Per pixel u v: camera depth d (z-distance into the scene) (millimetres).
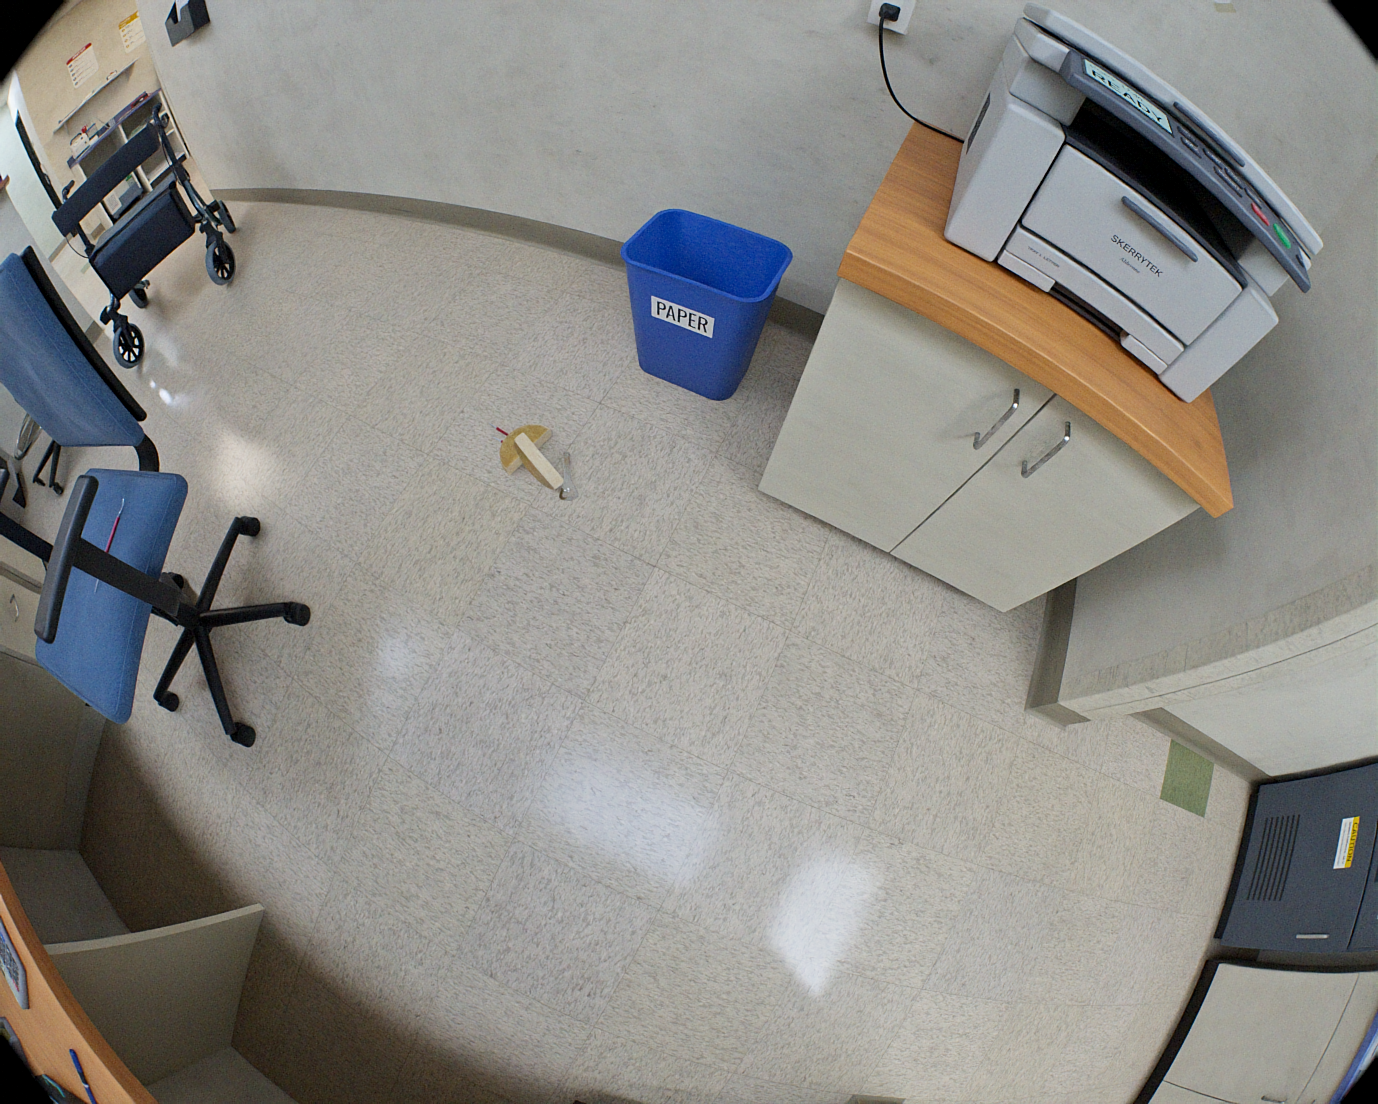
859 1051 727
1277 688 610
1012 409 536
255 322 1253
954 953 817
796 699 999
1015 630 1089
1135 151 380
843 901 859
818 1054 725
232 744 827
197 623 796
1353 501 292
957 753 980
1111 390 451
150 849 669
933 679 1034
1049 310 486
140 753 756
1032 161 355
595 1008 744
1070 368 451
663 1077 690
